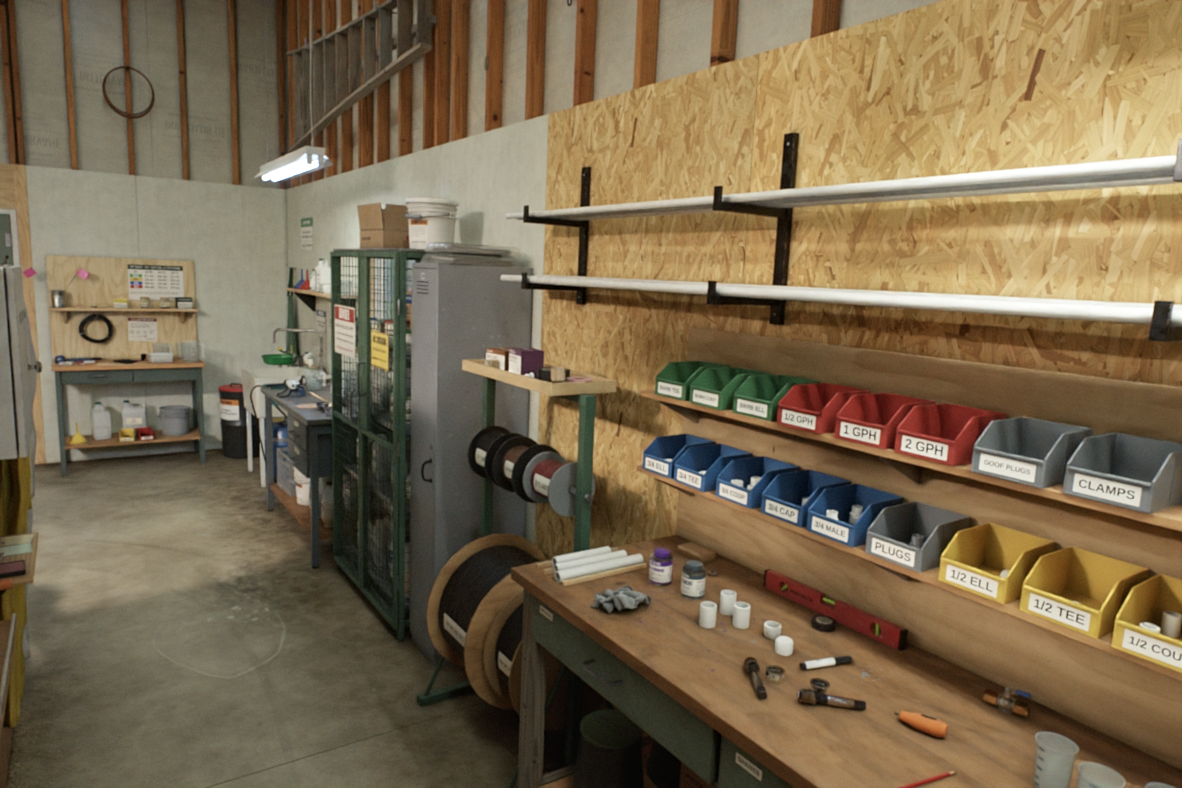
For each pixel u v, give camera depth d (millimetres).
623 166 2833
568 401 3233
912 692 1688
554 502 2585
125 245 6533
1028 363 1663
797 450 2189
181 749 2796
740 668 1760
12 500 2308
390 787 2641
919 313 1872
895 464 1801
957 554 1650
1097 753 1492
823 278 2105
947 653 1837
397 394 3482
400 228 3982
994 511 1724
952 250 1794
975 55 1725
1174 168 1193
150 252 6643
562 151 3173
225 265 6988
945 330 1818
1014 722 1587
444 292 3195
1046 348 1631
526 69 3406
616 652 1858
